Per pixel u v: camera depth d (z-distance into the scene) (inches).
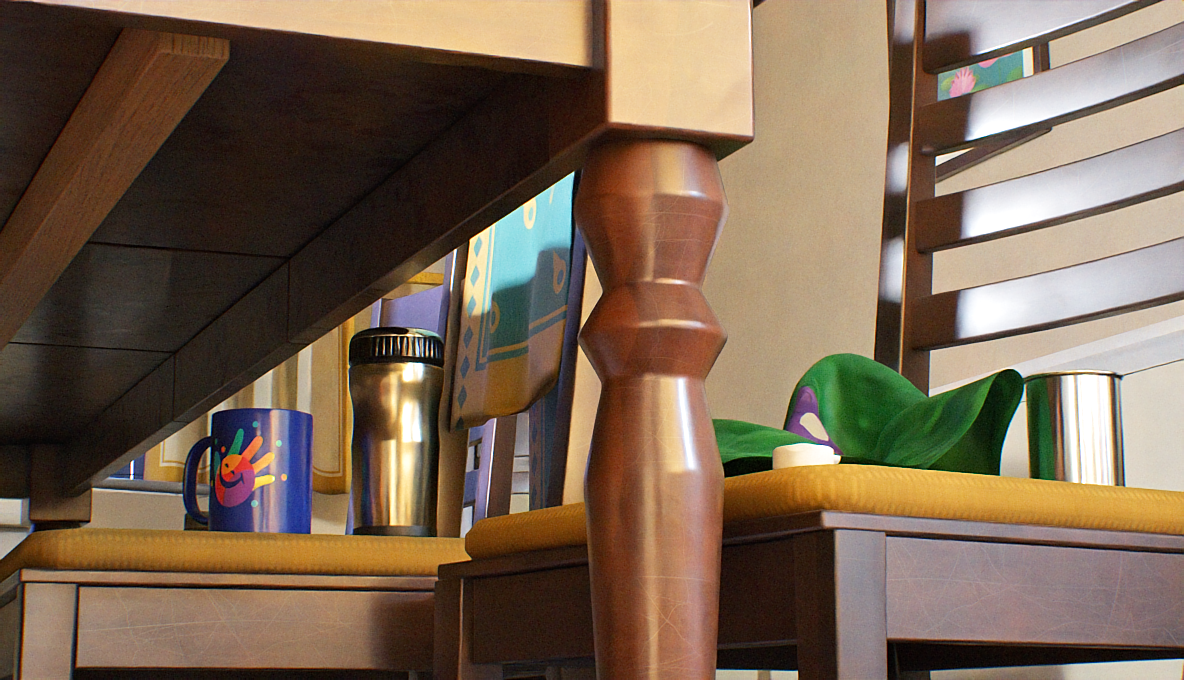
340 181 65.99
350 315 71.02
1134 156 66.89
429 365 71.57
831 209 170.34
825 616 48.51
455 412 83.26
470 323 83.45
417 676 82.48
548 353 72.92
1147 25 133.69
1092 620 53.18
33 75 55.42
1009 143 145.85
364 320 180.48
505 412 78.37
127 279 79.52
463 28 44.45
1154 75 66.83
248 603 64.87
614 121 44.60
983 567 51.43
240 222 71.04
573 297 70.64
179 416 92.49
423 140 61.61
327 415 174.61
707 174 45.63
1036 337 142.76
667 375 44.79
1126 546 54.15
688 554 43.98
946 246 72.87
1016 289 69.91
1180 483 127.86
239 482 68.48
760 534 50.60
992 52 73.06
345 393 174.38
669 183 44.96
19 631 62.33
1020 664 65.88
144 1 42.01
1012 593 51.83
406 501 70.54
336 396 175.02
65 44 53.01
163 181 65.85
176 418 93.05
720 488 44.99
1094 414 58.31
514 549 59.86
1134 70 67.61
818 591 48.79
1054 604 52.55
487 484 114.25
